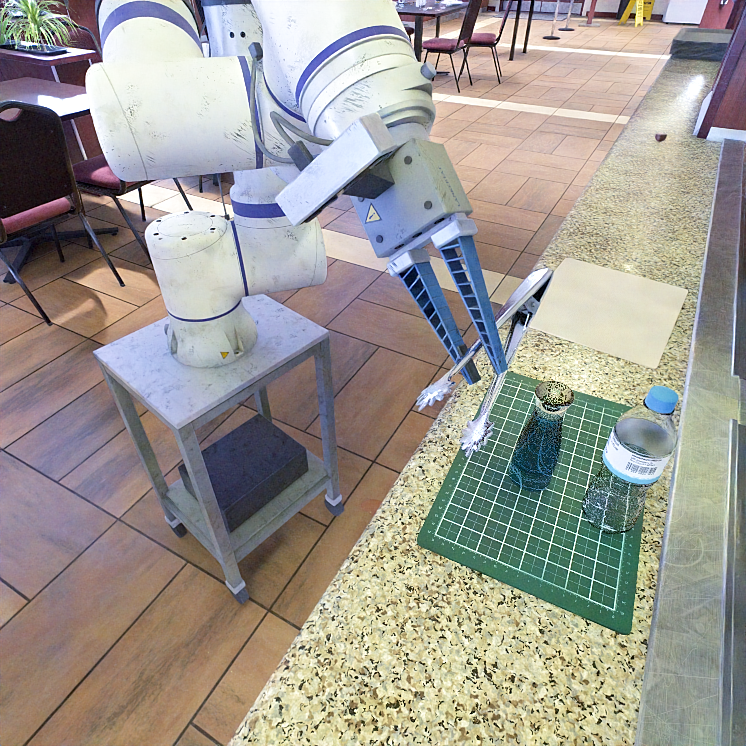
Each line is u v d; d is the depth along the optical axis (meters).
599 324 0.960
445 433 0.756
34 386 2.179
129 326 2.508
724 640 0.516
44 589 1.511
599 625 0.548
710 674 0.498
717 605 0.548
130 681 1.326
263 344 1.191
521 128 4.988
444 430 0.760
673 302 1.015
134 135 0.456
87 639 1.404
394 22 0.381
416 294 0.422
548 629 0.545
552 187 3.851
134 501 1.740
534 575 0.586
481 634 0.541
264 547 1.609
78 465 1.861
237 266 1.025
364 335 2.451
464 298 0.393
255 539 1.402
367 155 0.319
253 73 0.458
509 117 5.279
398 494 0.675
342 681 0.507
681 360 0.883
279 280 1.071
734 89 1.698
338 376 2.225
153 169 0.486
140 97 0.448
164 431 1.982
